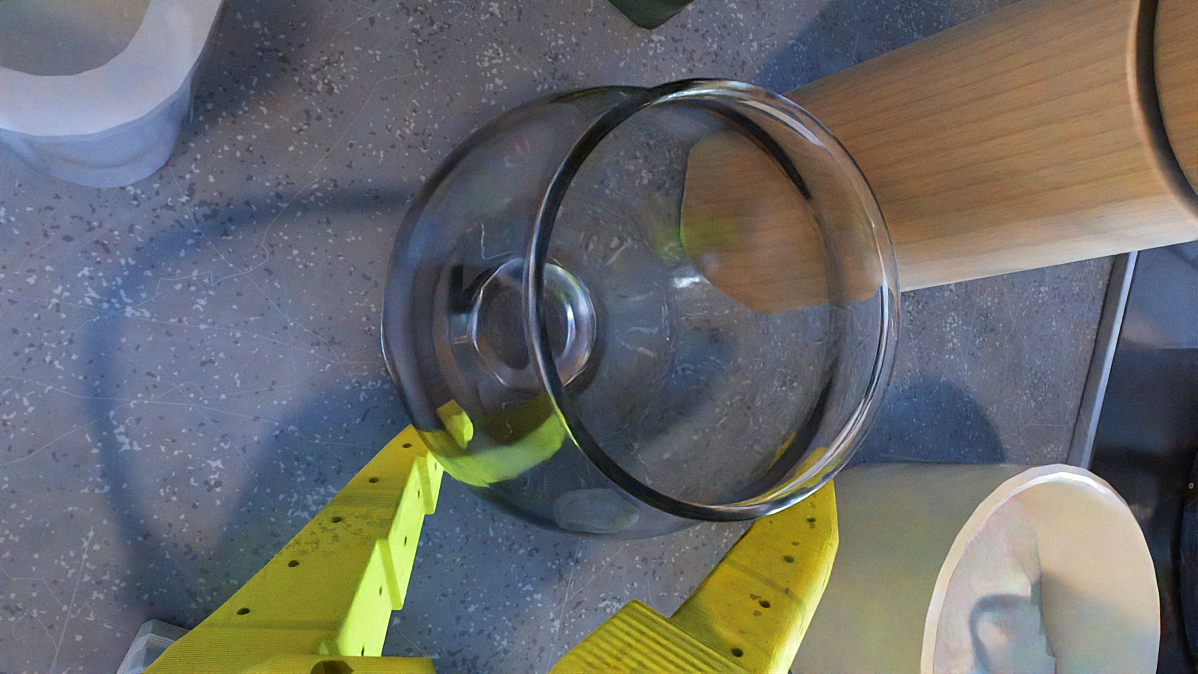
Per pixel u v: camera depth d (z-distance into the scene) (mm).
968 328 264
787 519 127
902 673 176
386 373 182
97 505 158
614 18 209
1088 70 115
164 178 163
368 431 180
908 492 202
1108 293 295
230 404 168
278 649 101
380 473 134
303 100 175
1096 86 114
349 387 179
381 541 122
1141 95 110
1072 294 287
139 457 161
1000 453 270
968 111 132
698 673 89
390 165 183
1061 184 123
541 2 200
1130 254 293
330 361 177
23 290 153
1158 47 106
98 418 158
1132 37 110
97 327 158
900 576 183
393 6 184
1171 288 304
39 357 154
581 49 204
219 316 168
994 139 129
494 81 194
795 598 114
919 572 179
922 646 171
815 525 126
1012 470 189
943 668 203
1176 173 113
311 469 175
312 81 176
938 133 138
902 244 155
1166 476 301
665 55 215
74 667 155
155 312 162
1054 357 283
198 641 102
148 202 162
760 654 105
